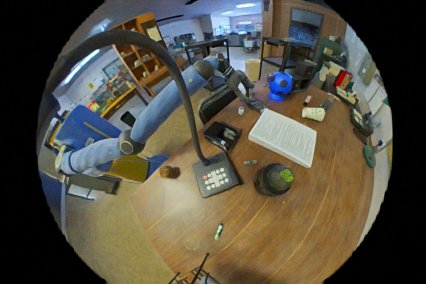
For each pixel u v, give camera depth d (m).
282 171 0.200
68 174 0.194
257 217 0.263
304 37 2.557
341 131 0.330
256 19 5.282
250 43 3.497
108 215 0.945
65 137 0.202
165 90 0.284
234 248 0.219
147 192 0.371
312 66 0.382
